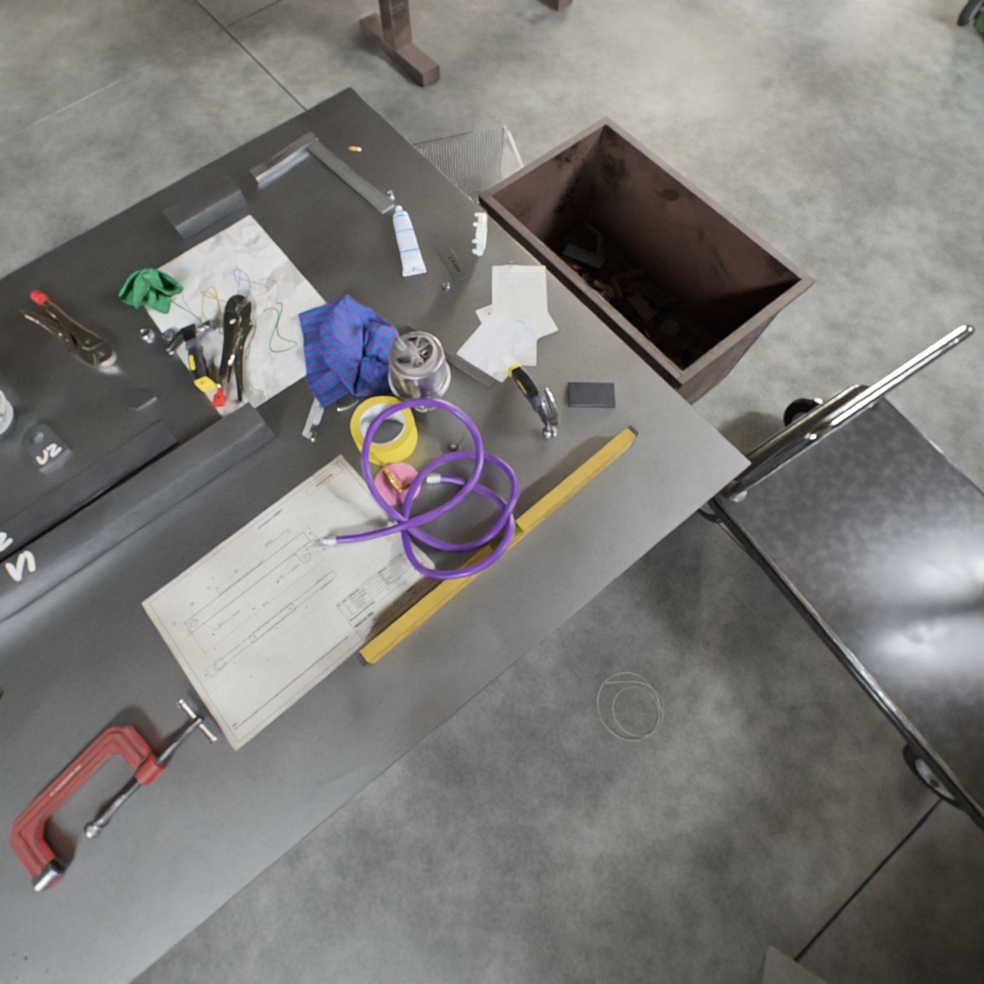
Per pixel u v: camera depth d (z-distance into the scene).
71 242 1.201
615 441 0.952
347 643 0.900
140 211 1.225
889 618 1.450
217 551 0.958
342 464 1.005
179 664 0.897
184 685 0.885
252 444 0.996
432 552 0.947
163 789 0.836
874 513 1.546
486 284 1.131
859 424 1.638
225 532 0.969
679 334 1.813
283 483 0.997
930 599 1.463
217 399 1.034
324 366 1.073
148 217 1.219
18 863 0.808
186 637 0.910
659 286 1.904
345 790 0.828
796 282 1.469
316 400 1.050
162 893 0.790
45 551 0.904
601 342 1.077
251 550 0.956
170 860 0.804
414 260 1.141
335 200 1.219
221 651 0.901
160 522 0.979
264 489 0.994
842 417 1.208
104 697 0.883
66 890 0.795
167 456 0.956
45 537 0.913
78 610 0.931
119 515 0.921
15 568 0.896
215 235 1.196
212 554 0.956
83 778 0.826
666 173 1.592
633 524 0.953
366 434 0.939
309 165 1.256
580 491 0.976
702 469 0.983
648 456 0.994
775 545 1.524
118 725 0.868
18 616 0.930
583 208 1.949
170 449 1.027
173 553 0.959
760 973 1.428
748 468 1.602
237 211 1.217
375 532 0.931
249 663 0.893
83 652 0.907
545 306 1.107
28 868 0.785
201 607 0.926
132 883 0.795
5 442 1.042
